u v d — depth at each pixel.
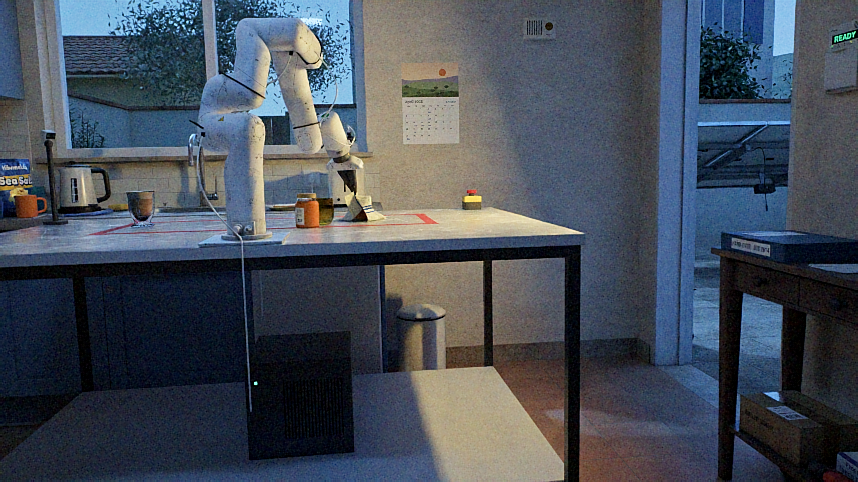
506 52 3.293
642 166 3.411
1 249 1.520
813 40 2.082
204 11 3.215
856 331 1.937
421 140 3.293
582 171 3.404
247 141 1.519
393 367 3.406
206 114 1.565
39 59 3.076
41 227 2.128
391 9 3.210
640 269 3.479
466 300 3.419
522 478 1.718
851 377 1.964
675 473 2.184
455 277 3.399
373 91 3.246
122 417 2.207
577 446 1.665
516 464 1.799
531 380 3.155
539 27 3.250
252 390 1.836
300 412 1.862
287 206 2.755
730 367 2.082
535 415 2.714
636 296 3.515
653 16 3.225
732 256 1.976
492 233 1.641
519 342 3.476
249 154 1.529
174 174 3.184
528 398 2.913
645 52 3.330
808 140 2.121
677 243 3.272
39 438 2.046
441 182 3.334
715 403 2.805
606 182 3.425
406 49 3.240
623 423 2.612
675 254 3.278
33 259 1.428
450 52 3.264
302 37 1.629
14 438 2.593
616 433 2.517
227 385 2.513
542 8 3.286
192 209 3.085
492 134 3.333
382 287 2.757
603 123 3.387
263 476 1.761
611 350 3.523
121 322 2.661
